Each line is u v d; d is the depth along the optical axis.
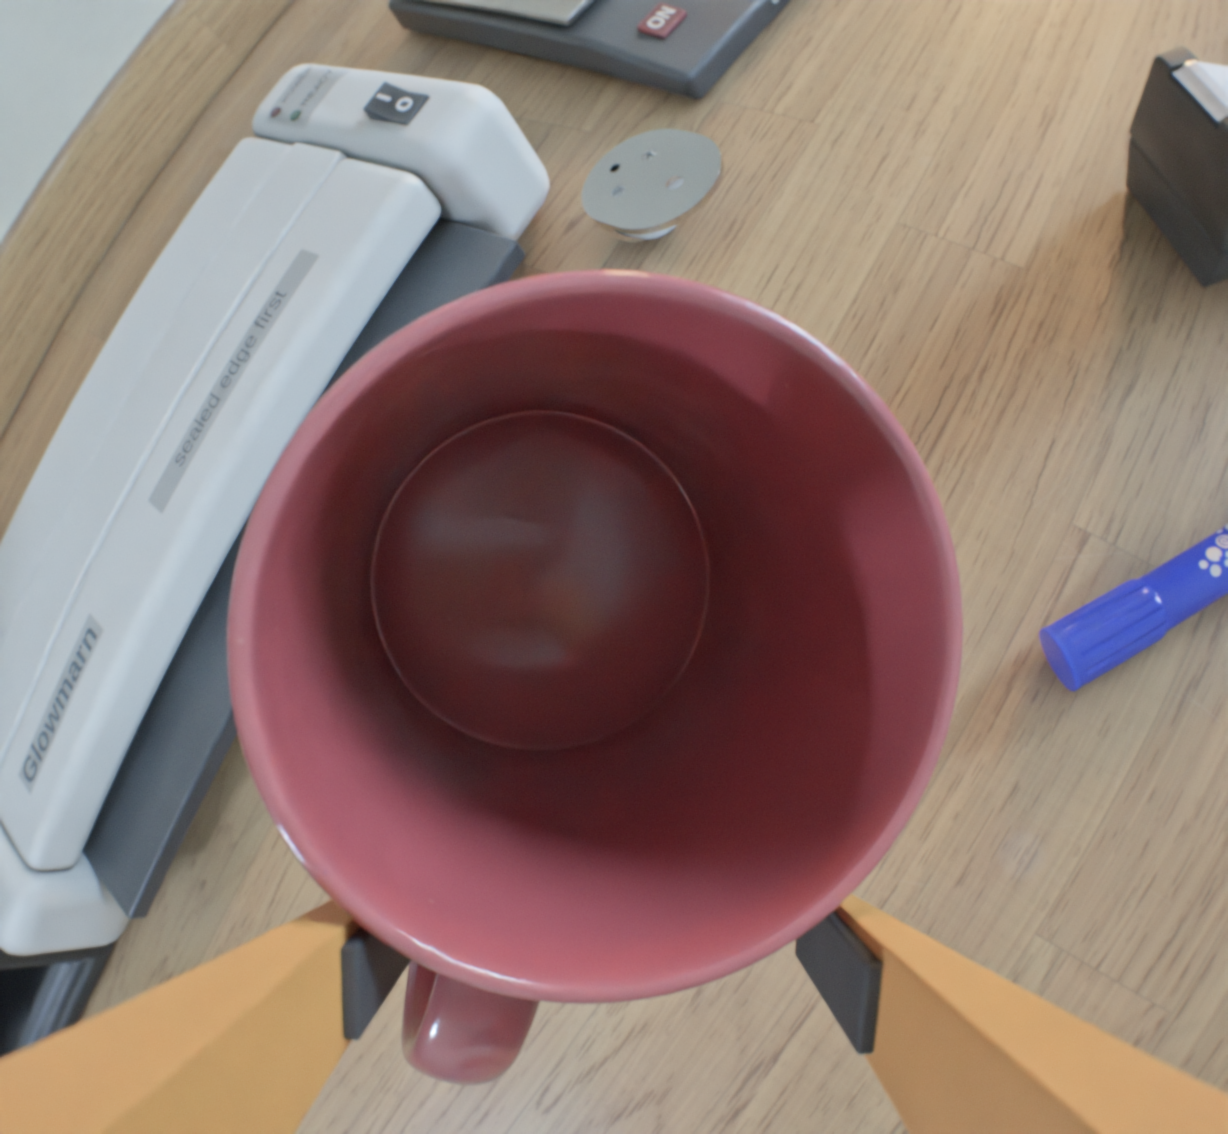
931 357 0.226
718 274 0.259
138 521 0.242
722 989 0.206
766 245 0.255
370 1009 0.082
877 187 0.246
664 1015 0.209
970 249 0.229
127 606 0.235
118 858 0.254
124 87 0.372
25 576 0.263
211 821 0.283
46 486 0.270
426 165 0.237
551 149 0.301
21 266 0.378
